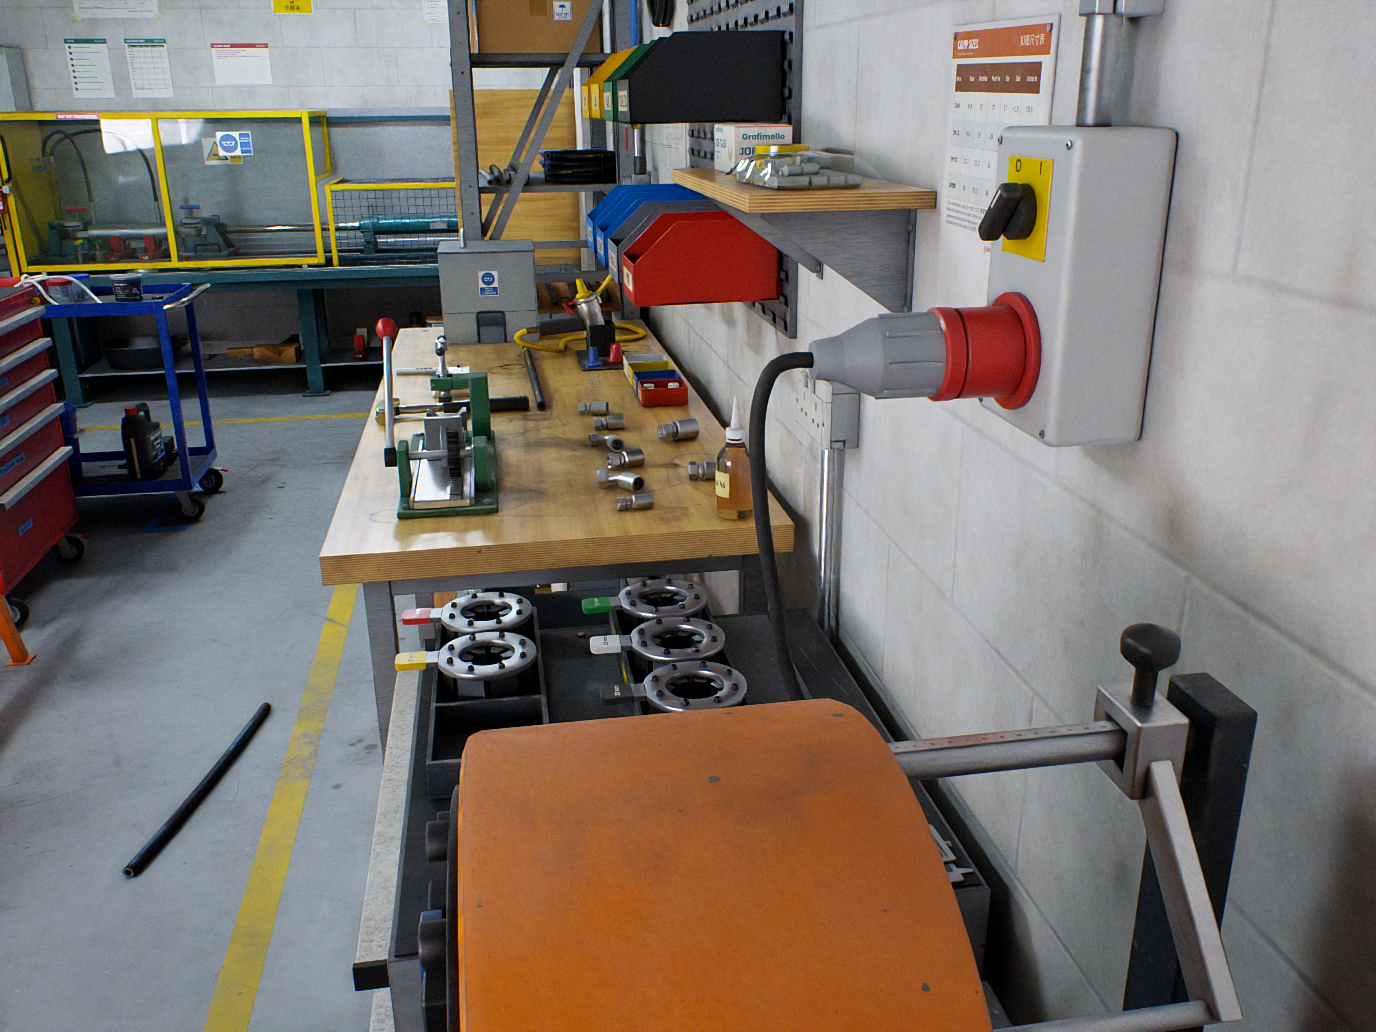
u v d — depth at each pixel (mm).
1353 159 624
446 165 6632
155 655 3380
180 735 2950
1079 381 821
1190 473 791
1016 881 1118
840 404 1502
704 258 1776
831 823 460
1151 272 803
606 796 471
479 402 2148
